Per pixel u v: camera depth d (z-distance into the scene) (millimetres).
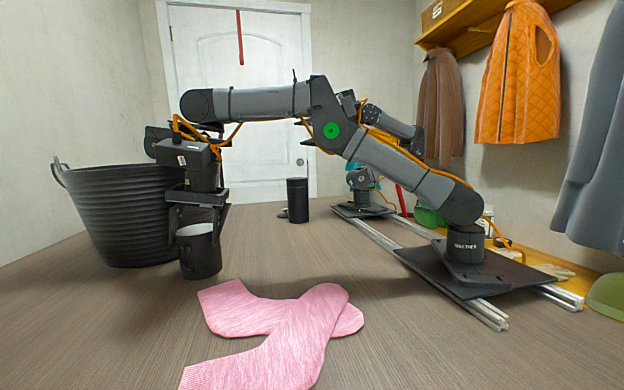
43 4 880
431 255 490
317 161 2042
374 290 421
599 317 336
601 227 789
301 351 288
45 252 659
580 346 290
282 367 268
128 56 1438
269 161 1965
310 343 298
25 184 764
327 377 263
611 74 766
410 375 261
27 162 776
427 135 1663
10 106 736
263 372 262
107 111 1201
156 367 284
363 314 361
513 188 1323
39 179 813
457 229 452
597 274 978
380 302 388
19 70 773
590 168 820
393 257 547
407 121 2160
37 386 265
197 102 432
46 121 856
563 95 1075
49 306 412
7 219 704
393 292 413
